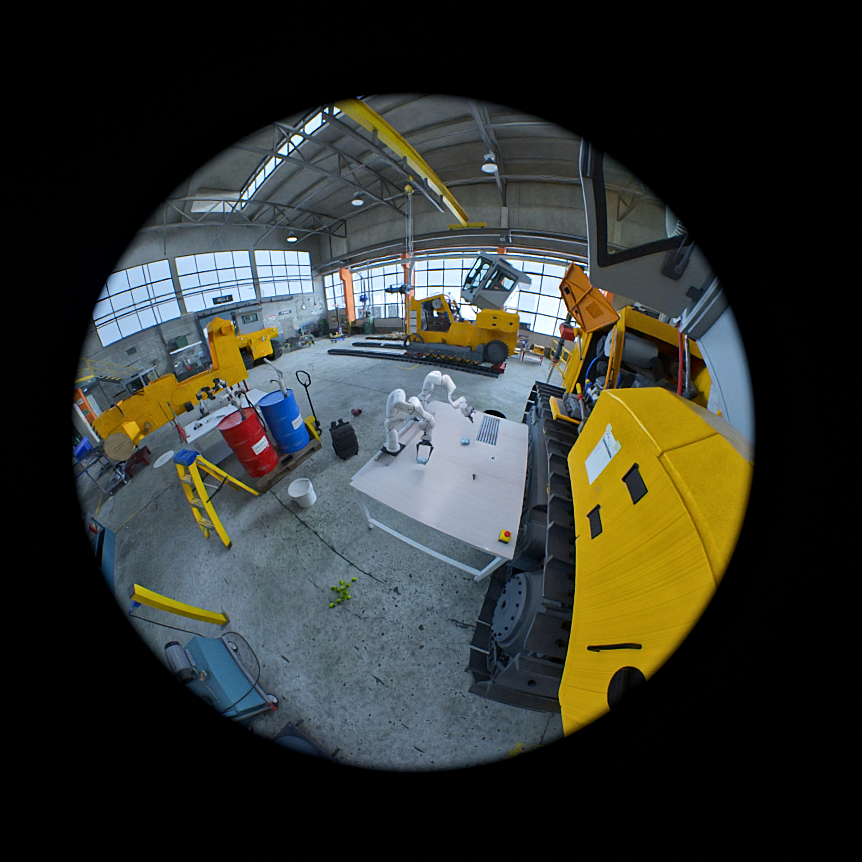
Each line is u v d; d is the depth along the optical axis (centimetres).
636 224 302.2
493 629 81.2
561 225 522.0
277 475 246.1
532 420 268.4
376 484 144.9
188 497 134.5
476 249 810.1
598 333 186.9
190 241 433.5
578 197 382.3
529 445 238.0
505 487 139.6
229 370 372.6
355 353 827.0
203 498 131.2
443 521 119.0
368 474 153.2
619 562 28.6
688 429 23.3
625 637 14.7
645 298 47.2
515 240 686.0
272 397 240.6
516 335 519.5
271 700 46.4
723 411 24.4
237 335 741.0
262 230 757.7
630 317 103.6
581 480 68.8
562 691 17.3
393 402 130.7
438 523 117.9
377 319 1394.4
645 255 32.7
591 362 213.7
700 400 79.0
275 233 844.0
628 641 13.5
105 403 328.5
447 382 168.9
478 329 570.1
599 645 17.3
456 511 124.9
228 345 349.3
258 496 213.7
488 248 771.4
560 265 585.1
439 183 394.9
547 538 78.7
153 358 540.5
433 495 136.6
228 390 266.3
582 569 41.7
